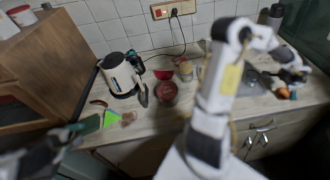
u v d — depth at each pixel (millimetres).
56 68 685
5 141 670
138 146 759
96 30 916
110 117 658
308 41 786
